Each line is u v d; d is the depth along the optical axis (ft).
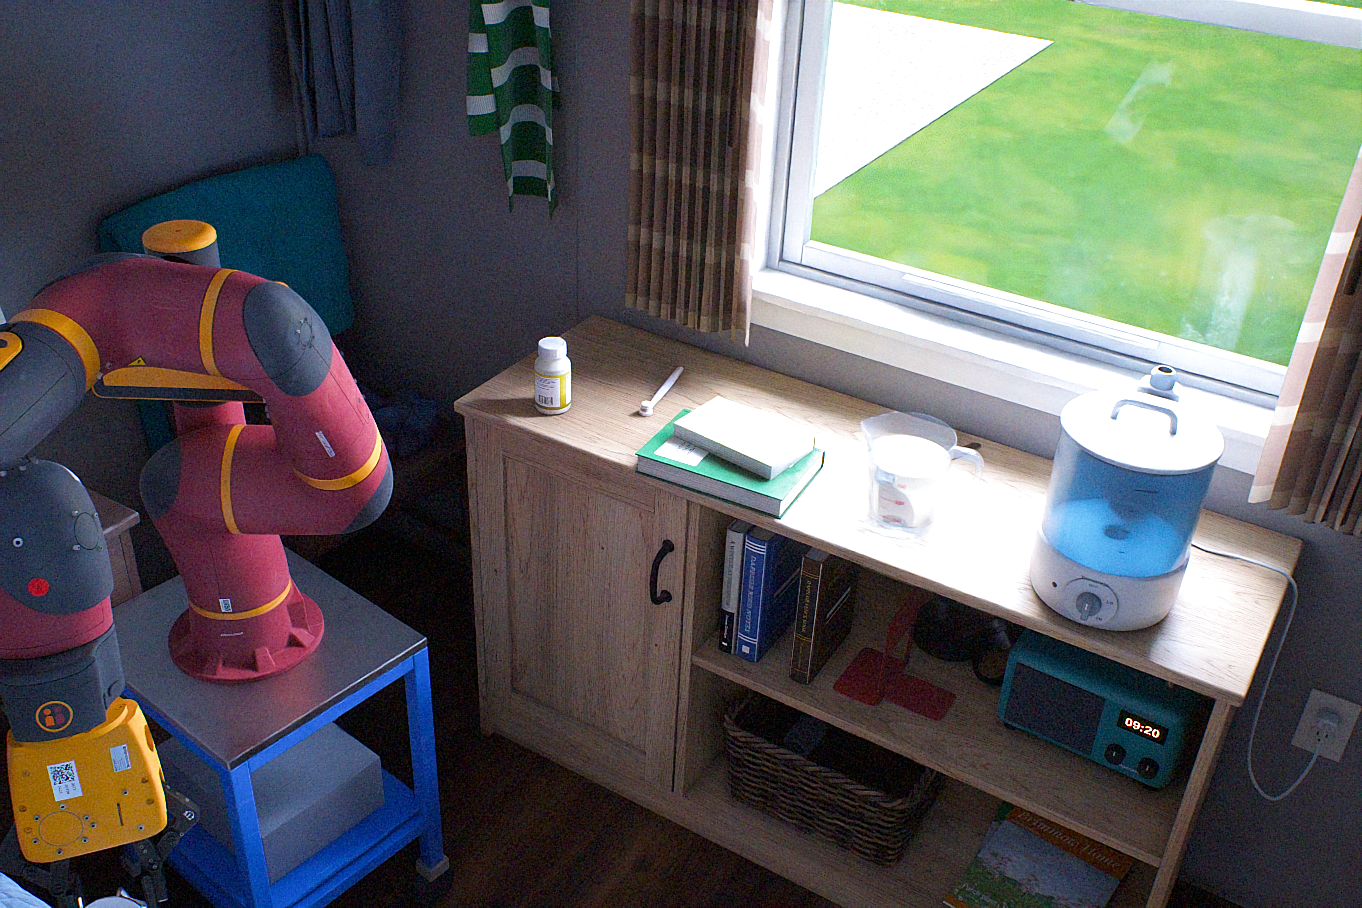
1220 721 5.414
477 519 7.356
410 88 7.947
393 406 8.155
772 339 7.350
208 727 5.692
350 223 8.740
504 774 7.969
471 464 7.176
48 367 3.706
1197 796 5.634
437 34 7.657
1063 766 6.371
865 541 6.055
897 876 7.078
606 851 7.504
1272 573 5.969
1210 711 6.739
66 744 3.098
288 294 4.190
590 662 7.421
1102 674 6.170
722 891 7.301
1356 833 6.779
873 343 6.970
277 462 5.225
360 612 6.376
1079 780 6.298
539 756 8.104
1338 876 6.947
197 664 5.974
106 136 7.392
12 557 2.931
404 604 9.283
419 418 8.087
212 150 8.045
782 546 6.688
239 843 5.806
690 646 6.911
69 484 3.037
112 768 3.194
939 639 6.959
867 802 6.891
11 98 6.848
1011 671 6.364
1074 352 6.634
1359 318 5.386
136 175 7.638
